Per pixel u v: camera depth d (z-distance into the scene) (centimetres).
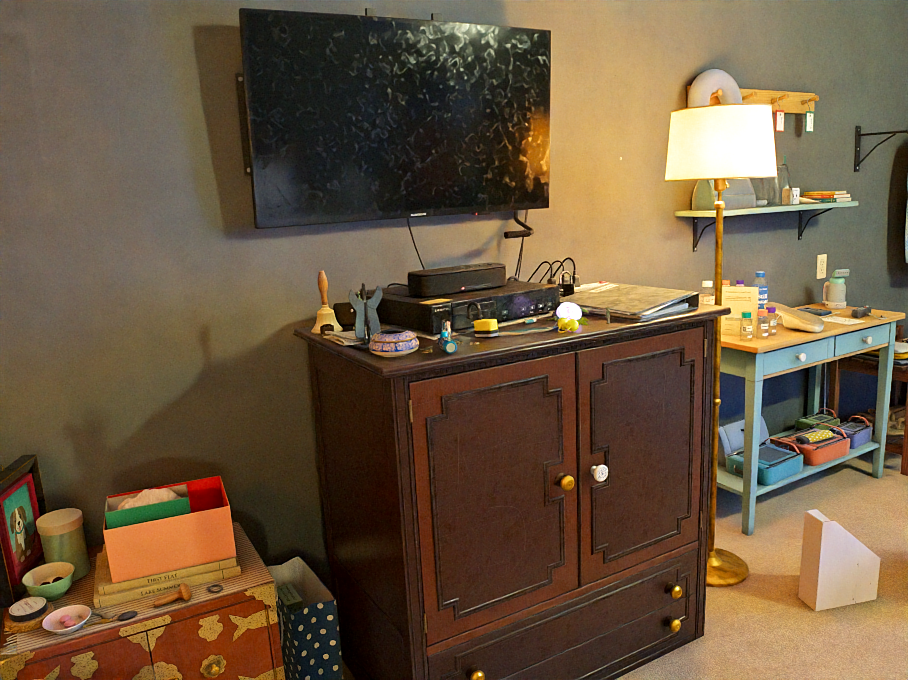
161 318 194.2
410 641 160.3
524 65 225.6
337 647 192.9
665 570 199.1
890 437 325.8
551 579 178.1
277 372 212.7
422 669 163.1
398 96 207.2
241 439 210.3
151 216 189.1
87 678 148.0
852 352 288.9
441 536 160.2
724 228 298.1
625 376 180.5
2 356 176.4
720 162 208.4
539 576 176.4
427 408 153.5
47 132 174.0
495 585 170.0
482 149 224.7
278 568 210.6
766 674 193.7
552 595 179.7
